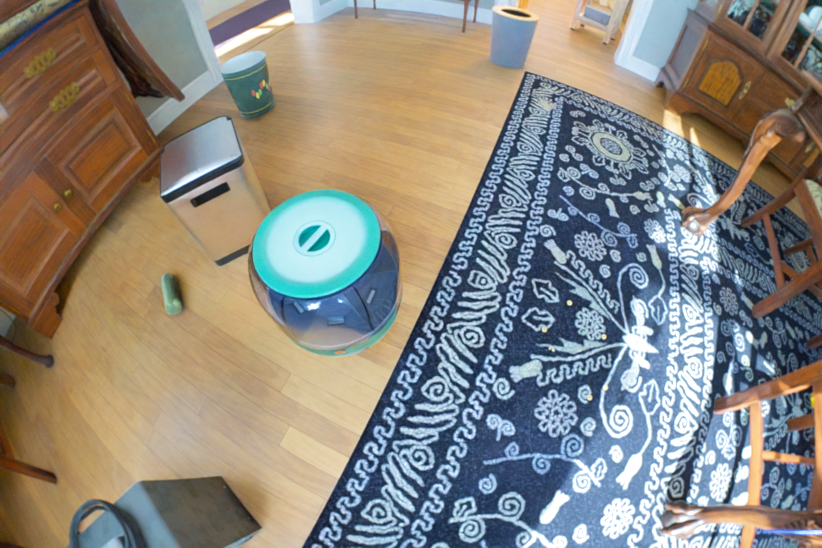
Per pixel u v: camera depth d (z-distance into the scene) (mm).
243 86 1118
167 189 629
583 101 1345
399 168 1073
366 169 1074
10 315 761
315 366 749
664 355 720
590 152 1133
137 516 316
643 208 988
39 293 685
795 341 674
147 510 324
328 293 510
